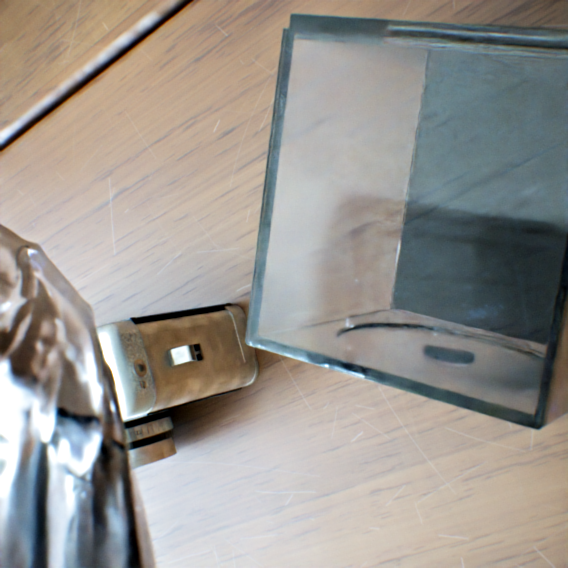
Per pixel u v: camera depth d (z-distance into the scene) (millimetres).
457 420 290
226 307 327
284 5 312
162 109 345
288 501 328
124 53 360
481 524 289
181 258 346
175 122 342
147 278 356
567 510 273
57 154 377
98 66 364
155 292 354
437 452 295
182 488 355
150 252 354
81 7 363
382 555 309
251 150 324
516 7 269
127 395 279
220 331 318
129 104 353
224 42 327
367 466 309
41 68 378
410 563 303
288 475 327
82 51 365
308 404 320
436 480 296
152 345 290
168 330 298
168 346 296
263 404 331
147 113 349
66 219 377
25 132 395
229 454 341
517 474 281
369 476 309
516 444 280
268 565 335
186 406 350
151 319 300
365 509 311
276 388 327
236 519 342
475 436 287
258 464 334
